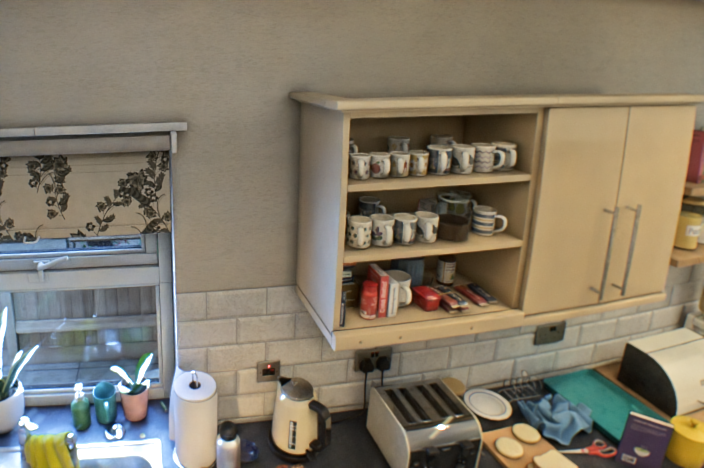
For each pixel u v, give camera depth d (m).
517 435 1.399
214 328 1.519
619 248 1.240
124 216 1.400
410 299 1.253
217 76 1.382
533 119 1.172
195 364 1.536
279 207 1.473
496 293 1.323
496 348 1.655
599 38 1.481
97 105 1.364
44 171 1.355
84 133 1.345
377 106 1.063
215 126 1.408
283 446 1.421
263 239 1.487
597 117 1.156
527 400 1.593
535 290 1.231
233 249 1.483
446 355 1.632
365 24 1.396
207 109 1.396
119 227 1.399
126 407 1.598
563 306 1.253
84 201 1.380
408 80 1.440
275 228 1.484
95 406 1.596
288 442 1.408
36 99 1.344
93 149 1.318
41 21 1.307
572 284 1.243
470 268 1.444
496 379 1.679
